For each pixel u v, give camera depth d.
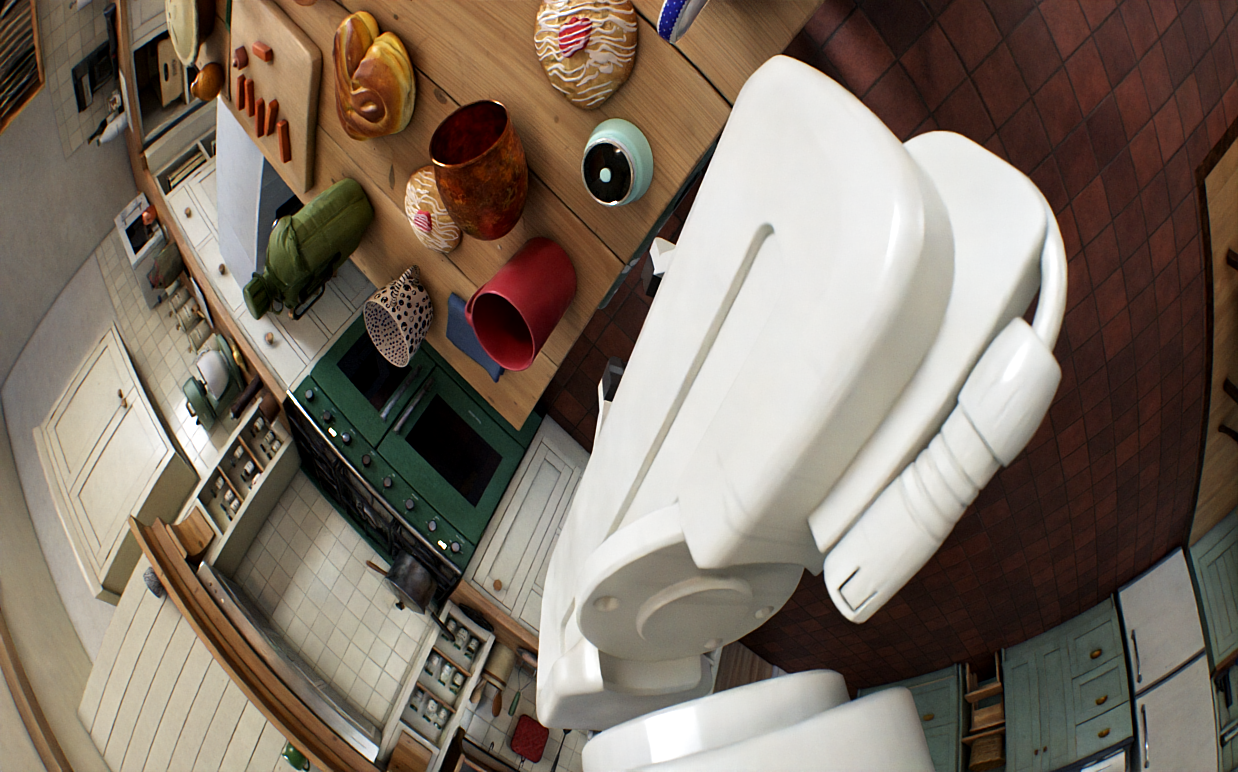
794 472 0.059
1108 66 0.402
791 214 0.063
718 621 0.100
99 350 0.726
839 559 0.056
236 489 1.225
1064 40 0.468
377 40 0.315
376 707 1.493
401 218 0.483
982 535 1.527
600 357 1.786
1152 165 0.419
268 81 0.374
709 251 0.090
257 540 1.394
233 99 0.413
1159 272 0.539
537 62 0.317
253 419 1.386
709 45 0.268
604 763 0.062
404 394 1.629
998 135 0.736
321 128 0.431
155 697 0.565
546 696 0.118
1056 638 1.606
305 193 0.495
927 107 0.807
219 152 0.753
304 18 0.325
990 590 1.709
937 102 0.785
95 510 0.589
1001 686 1.853
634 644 0.108
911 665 2.451
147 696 0.535
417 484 1.531
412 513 1.479
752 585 0.097
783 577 0.097
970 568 1.677
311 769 0.941
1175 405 0.646
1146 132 0.391
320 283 0.425
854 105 0.053
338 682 1.424
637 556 0.081
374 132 0.365
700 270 0.093
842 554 0.056
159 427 0.968
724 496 0.069
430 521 1.493
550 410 2.127
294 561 1.496
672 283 0.107
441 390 1.748
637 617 0.096
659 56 0.286
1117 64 0.374
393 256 0.532
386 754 1.246
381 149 0.425
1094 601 1.387
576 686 0.105
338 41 0.301
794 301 0.060
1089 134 0.549
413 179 0.421
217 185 0.860
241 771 0.735
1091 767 0.925
